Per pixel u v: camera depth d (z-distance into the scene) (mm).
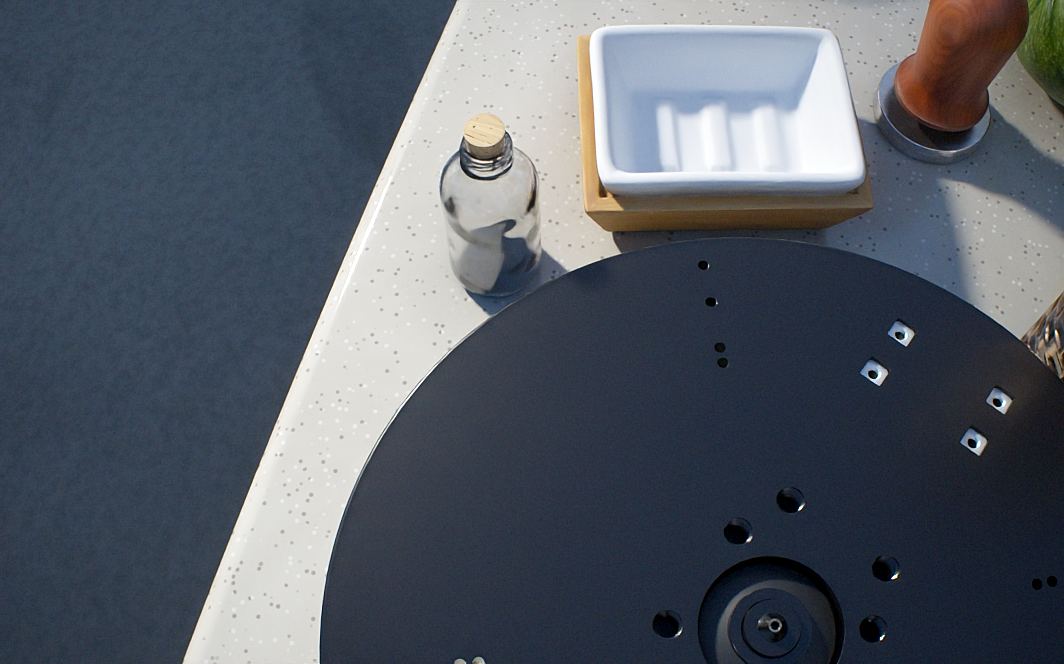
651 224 463
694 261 395
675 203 441
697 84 482
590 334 383
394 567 347
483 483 360
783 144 470
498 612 340
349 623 339
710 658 338
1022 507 351
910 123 489
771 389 372
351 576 346
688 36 467
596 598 342
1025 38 474
